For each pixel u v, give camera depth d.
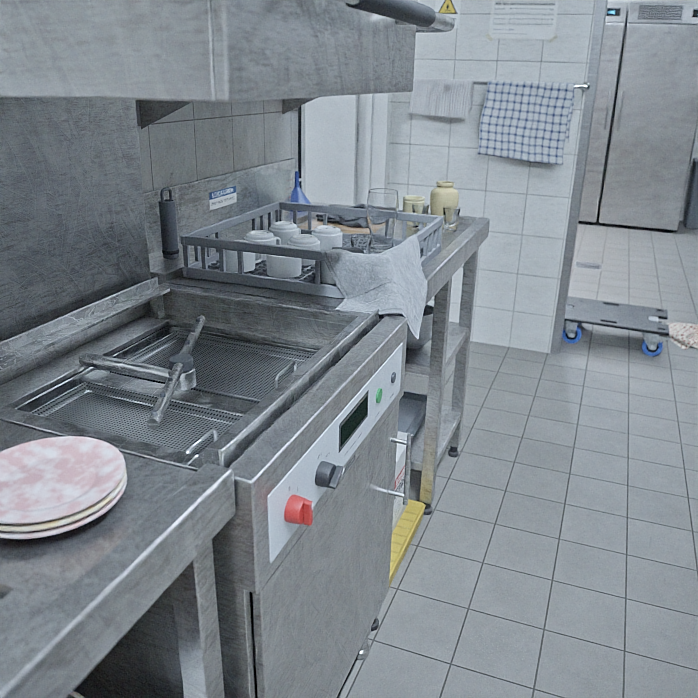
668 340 3.680
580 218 6.539
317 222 2.173
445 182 2.139
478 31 3.065
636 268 5.086
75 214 1.286
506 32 3.022
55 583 0.628
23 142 1.143
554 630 1.721
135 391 1.215
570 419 2.802
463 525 2.127
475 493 2.292
